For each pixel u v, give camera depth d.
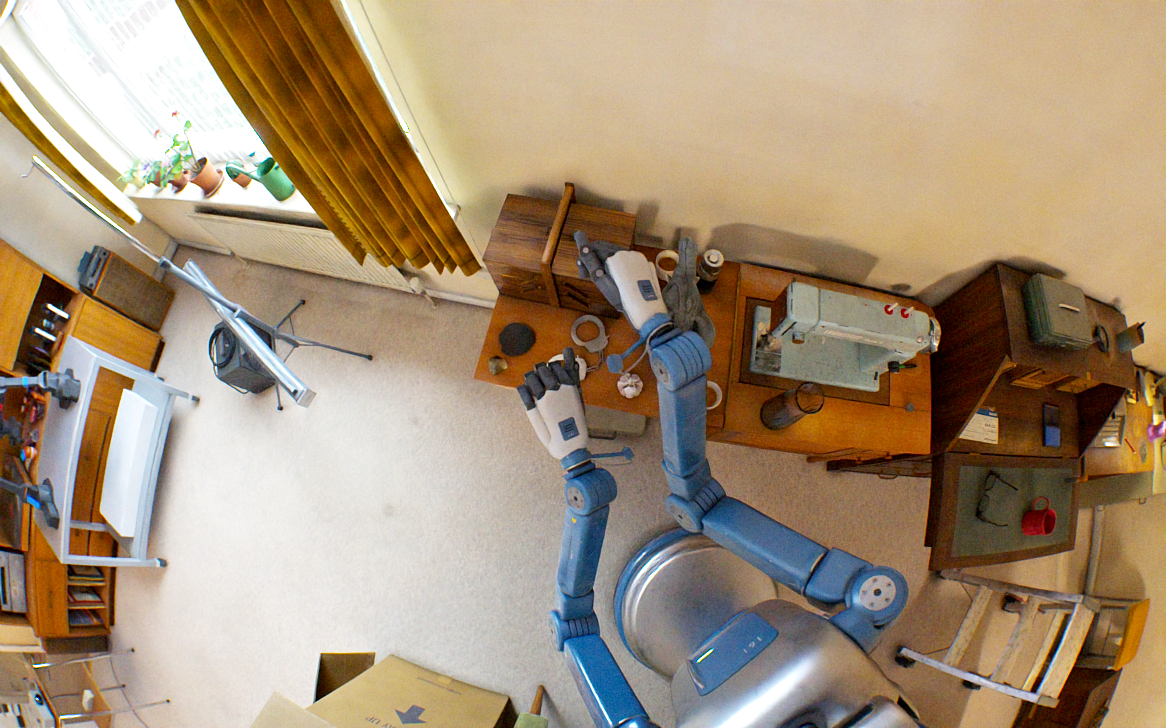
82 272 1.510
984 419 0.898
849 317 0.793
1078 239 0.597
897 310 0.789
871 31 0.479
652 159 0.893
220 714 1.127
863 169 0.736
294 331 1.999
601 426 1.616
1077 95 0.349
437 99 0.847
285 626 1.405
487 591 1.493
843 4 0.460
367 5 0.629
